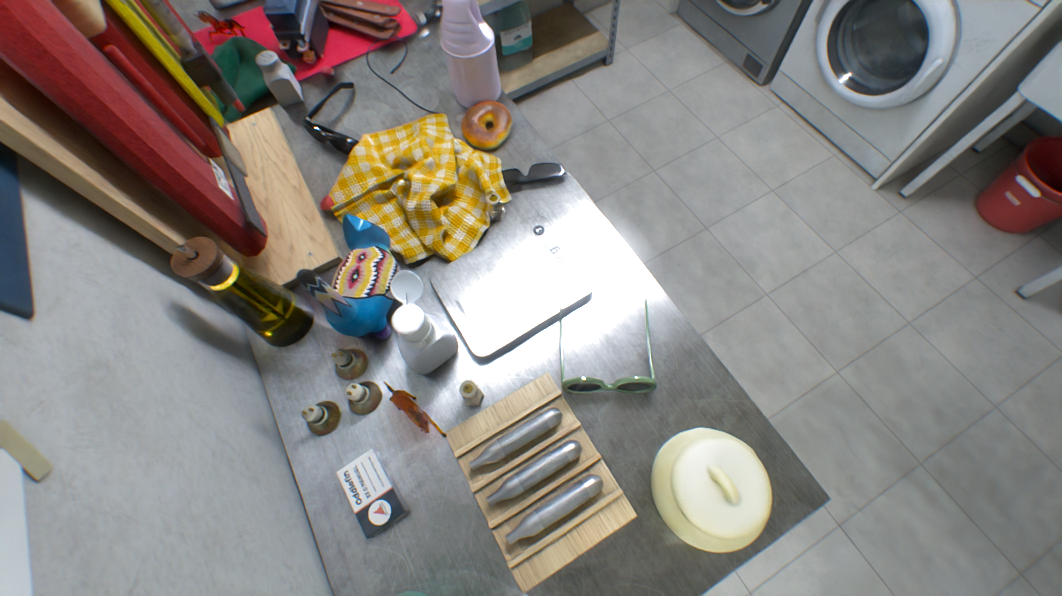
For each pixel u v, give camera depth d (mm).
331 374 713
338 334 741
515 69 2115
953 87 1483
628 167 1971
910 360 1567
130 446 412
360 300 646
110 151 560
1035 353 1556
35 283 407
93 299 464
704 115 2073
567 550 594
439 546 607
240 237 689
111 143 506
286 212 826
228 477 518
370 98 962
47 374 371
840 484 1418
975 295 1653
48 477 329
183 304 619
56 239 459
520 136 898
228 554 456
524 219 816
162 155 545
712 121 2056
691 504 524
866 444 1462
